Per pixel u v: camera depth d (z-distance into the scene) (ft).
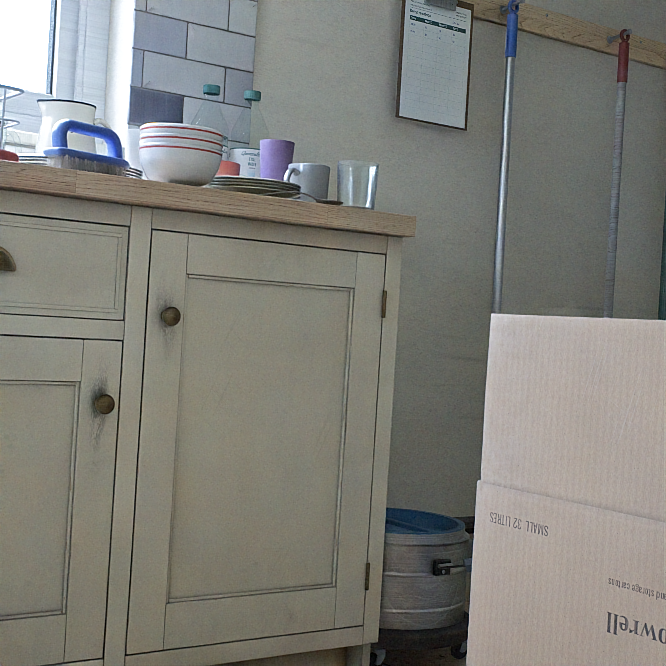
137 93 7.992
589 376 3.265
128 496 6.001
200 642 6.284
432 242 9.597
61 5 8.121
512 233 10.115
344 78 9.017
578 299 10.625
